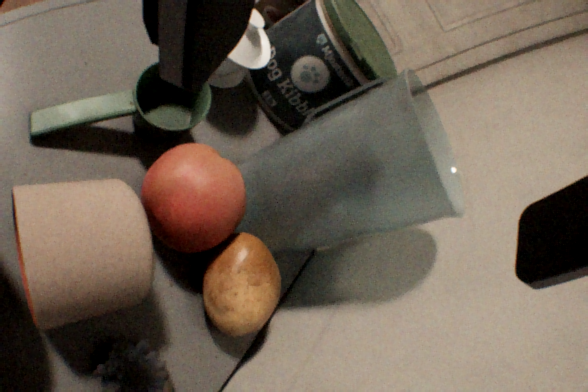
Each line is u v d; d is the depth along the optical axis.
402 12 0.996
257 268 0.240
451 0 0.889
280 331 0.308
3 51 0.142
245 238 0.248
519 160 0.330
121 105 0.208
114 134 0.231
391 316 0.246
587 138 0.260
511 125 0.429
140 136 0.252
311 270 0.392
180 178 0.203
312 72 0.346
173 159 0.207
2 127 0.145
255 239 0.253
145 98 0.256
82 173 0.201
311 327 0.290
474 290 0.215
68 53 0.199
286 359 0.264
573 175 0.235
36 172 0.168
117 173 0.227
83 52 0.213
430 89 1.105
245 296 0.230
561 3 0.659
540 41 0.789
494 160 0.370
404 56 1.084
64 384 0.141
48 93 0.182
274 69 0.364
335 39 0.315
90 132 0.212
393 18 1.023
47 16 0.178
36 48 0.171
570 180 0.233
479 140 0.453
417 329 0.217
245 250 0.241
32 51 0.168
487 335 0.171
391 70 0.410
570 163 0.253
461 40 0.954
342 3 0.338
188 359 0.229
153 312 0.220
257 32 0.303
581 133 0.277
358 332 0.250
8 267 0.135
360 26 0.362
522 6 0.762
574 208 0.053
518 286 0.187
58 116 0.176
